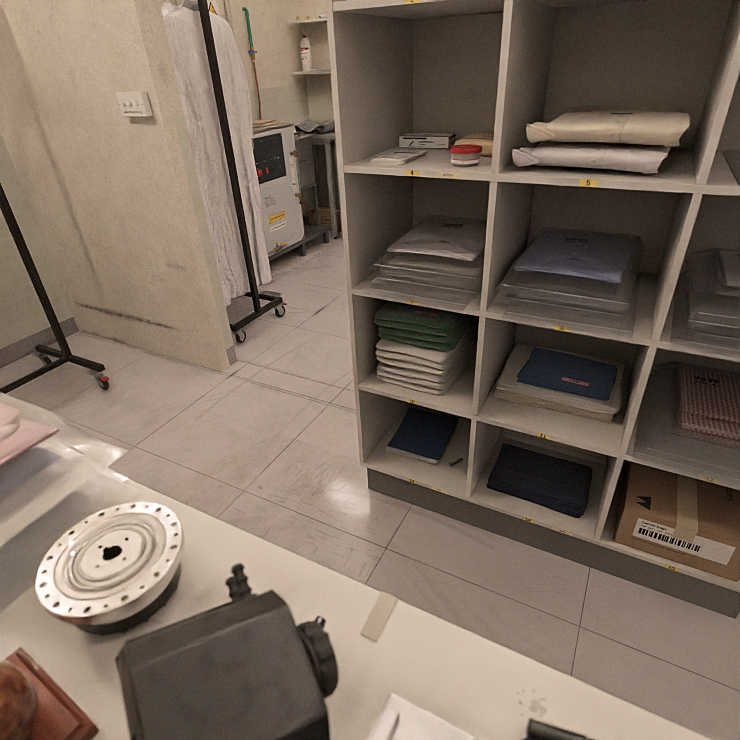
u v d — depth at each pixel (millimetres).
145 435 2181
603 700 433
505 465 1656
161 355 2785
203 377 2570
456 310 1285
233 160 2487
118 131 2123
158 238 2336
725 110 853
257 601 403
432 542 1640
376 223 1454
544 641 1350
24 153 2491
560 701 434
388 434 1878
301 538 1675
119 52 1921
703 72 1163
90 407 2380
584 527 1477
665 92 1212
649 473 1461
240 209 2603
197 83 2272
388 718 352
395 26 1313
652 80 1212
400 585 1511
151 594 477
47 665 478
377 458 1768
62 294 2950
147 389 2494
